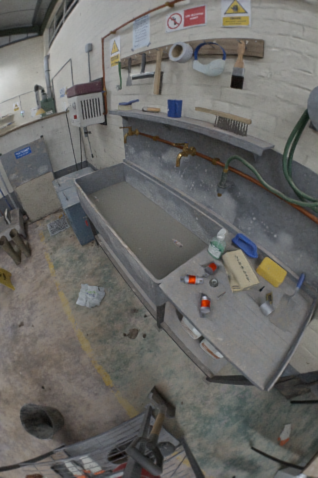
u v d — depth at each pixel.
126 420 0.788
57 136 2.130
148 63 0.783
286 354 0.472
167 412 0.754
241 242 0.842
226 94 0.594
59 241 2.004
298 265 0.680
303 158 0.488
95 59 1.134
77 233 1.816
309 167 0.484
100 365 1.098
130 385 1.003
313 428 0.413
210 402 0.893
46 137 2.022
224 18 0.314
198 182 1.009
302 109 0.388
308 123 0.400
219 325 0.590
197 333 1.050
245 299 0.662
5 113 3.181
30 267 1.704
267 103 0.484
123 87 1.090
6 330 1.144
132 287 1.441
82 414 0.773
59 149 2.280
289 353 0.461
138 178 1.485
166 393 0.966
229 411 0.815
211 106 0.689
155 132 1.083
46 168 2.104
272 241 0.766
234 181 0.804
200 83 0.651
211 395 0.935
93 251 1.913
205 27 0.407
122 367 1.104
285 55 0.292
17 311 1.313
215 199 0.964
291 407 0.699
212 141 0.787
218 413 0.816
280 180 0.605
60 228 2.162
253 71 0.436
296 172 0.530
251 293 0.680
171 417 0.653
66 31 1.176
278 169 0.590
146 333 1.317
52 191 2.287
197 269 0.773
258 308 0.629
